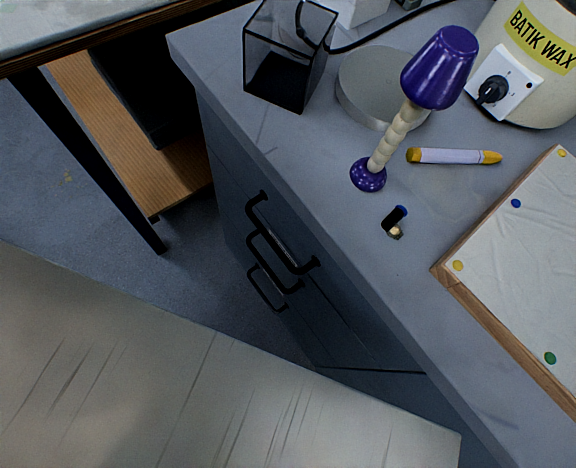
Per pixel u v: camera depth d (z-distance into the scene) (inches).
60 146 51.53
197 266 47.18
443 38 8.01
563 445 10.98
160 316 9.71
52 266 9.85
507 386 11.49
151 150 43.58
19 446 8.13
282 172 13.62
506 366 11.75
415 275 12.64
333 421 9.26
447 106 9.13
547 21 12.38
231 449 8.69
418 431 9.45
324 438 9.07
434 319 12.07
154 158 43.18
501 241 12.58
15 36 16.42
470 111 16.44
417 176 14.46
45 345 9.04
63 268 9.87
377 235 13.09
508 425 11.00
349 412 9.40
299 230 17.60
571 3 11.71
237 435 8.82
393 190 14.01
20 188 48.11
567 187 14.06
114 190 29.85
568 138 16.63
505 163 15.43
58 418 8.45
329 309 21.09
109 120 44.48
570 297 12.04
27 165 49.61
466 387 11.29
